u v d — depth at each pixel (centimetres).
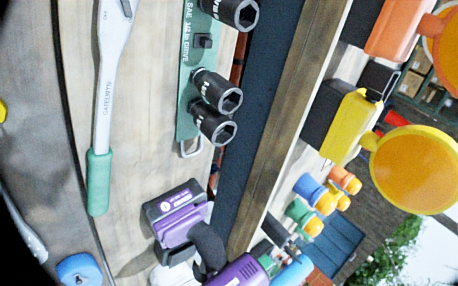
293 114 45.7
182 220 41.7
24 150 24.1
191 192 46.1
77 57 24.0
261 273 35.9
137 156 36.5
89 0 22.1
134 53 28.2
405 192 44.0
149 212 41.5
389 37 39.0
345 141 50.0
